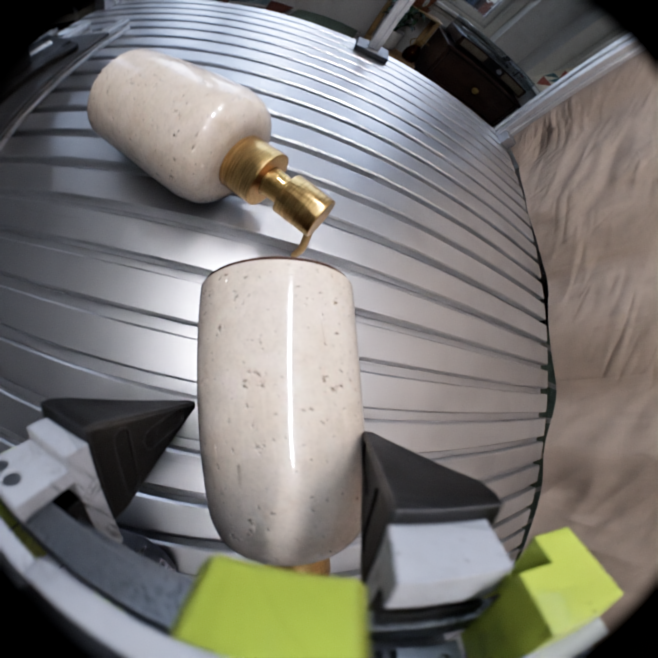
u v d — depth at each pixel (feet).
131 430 0.201
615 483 0.541
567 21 1.214
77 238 0.378
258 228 0.554
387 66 0.991
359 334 0.608
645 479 0.419
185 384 0.476
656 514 0.313
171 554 0.347
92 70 0.380
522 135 1.281
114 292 0.408
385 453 0.245
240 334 0.281
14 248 0.294
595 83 0.631
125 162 0.438
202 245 0.498
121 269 0.419
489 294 0.915
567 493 0.741
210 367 0.287
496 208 1.020
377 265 0.664
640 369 0.606
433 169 0.896
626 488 0.487
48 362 0.322
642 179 0.537
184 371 0.446
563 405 0.944
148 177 0.496
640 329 0.605
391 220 0.715
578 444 0.757
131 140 0.300
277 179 0.389
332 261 0.639
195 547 0.376
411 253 0.749
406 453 0.249
